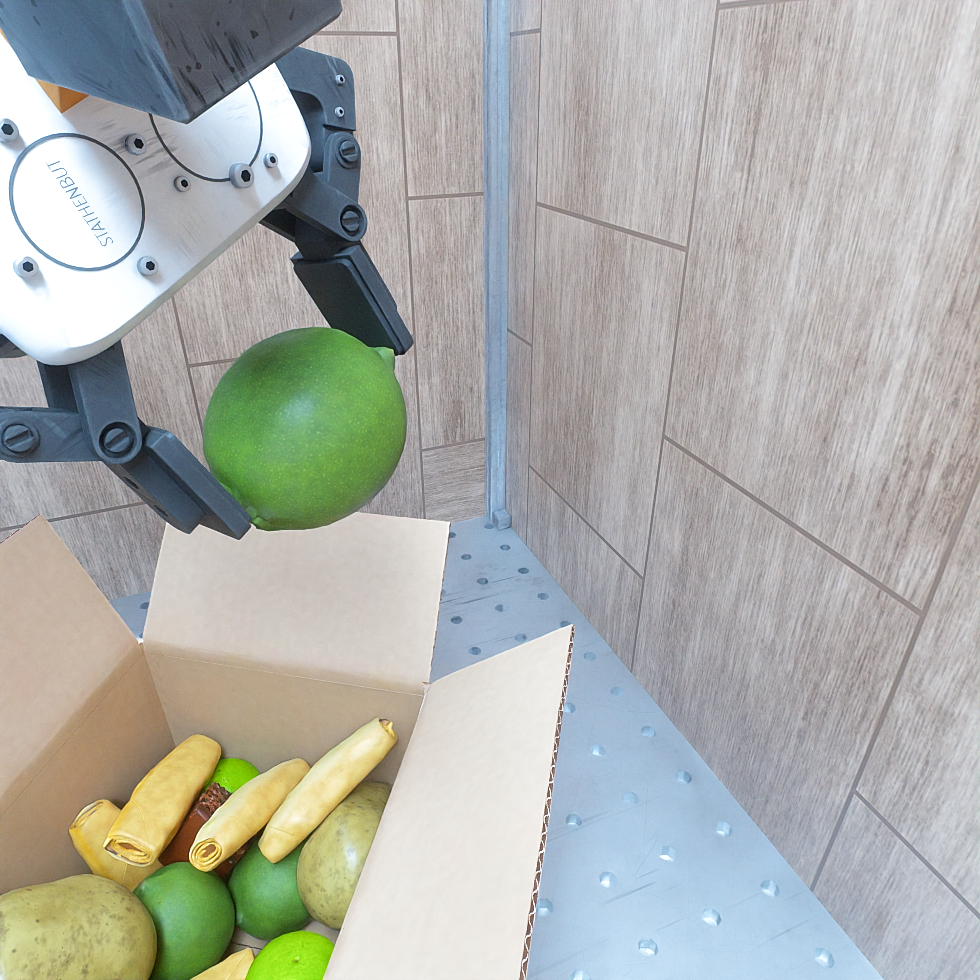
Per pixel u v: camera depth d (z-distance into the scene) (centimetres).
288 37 11.9
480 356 80.8
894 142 32.5
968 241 30.3
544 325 69.8
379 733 43.8
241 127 17.8
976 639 33.7
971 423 31.9
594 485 66.8
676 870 50.3
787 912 47.5
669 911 47.7
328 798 42.9
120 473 19.3
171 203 16.8
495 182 70.2
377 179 67.6
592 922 47.2
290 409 20.3
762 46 38.4
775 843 51.6
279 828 42.4
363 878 32.9
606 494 65.0
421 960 26.8
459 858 30.0
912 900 40.4
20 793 38.4
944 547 34.4
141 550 75.8
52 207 14.9
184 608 47.9
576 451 68.8
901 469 35.8
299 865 41.5
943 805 37.2
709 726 56.7
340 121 21.8
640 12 47.1
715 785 56.4
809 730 45.9
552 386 70.8
